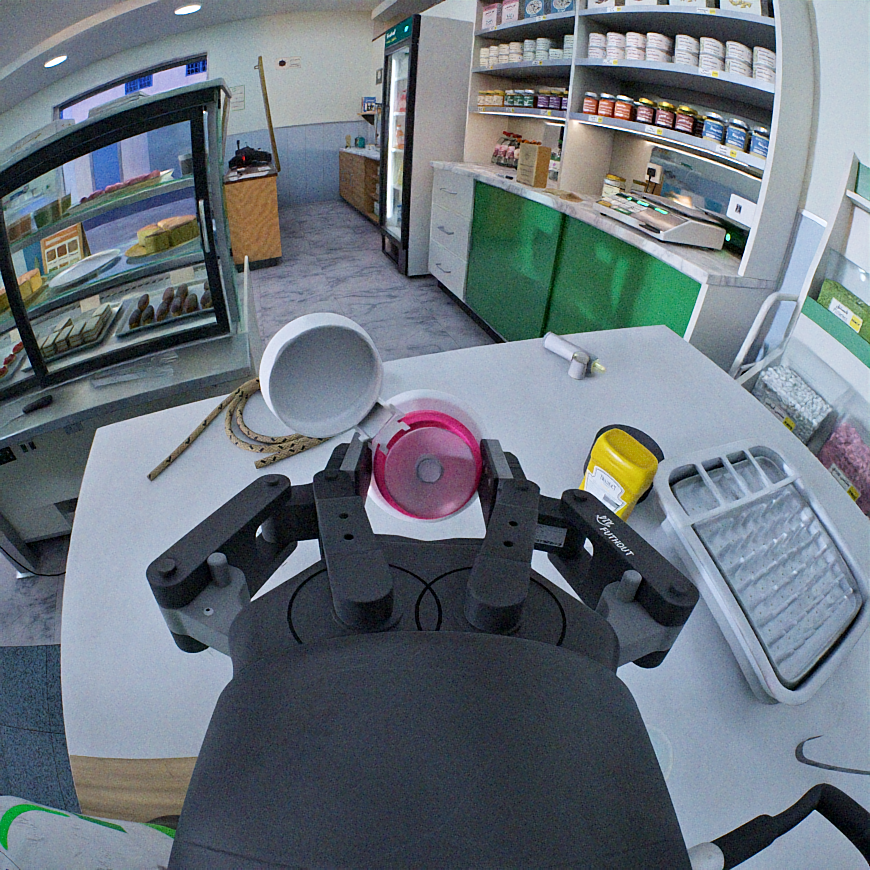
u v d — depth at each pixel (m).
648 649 0.086
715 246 1.146
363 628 0.076
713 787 0.238
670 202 1.195
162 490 0.495
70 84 2.216
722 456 0.497
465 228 2.144
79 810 0.435
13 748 0.458
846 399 0.760
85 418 0.736
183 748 0.263
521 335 1.930
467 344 2.268
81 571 0.379
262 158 3.411
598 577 0.110
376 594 0.075
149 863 0.082
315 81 4.008
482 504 0.161
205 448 0.560
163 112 0.537
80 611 0.340
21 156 0.386
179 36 2.662
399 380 0.706
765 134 0.731
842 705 0.255
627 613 0.090
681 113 0.935
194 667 0.331
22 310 0.632
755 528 0.445
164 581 0.078
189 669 0.328
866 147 0.470
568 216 1.425
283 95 3.988
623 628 0.086
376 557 0.085
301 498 0.127
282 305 2.564
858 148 0.506
